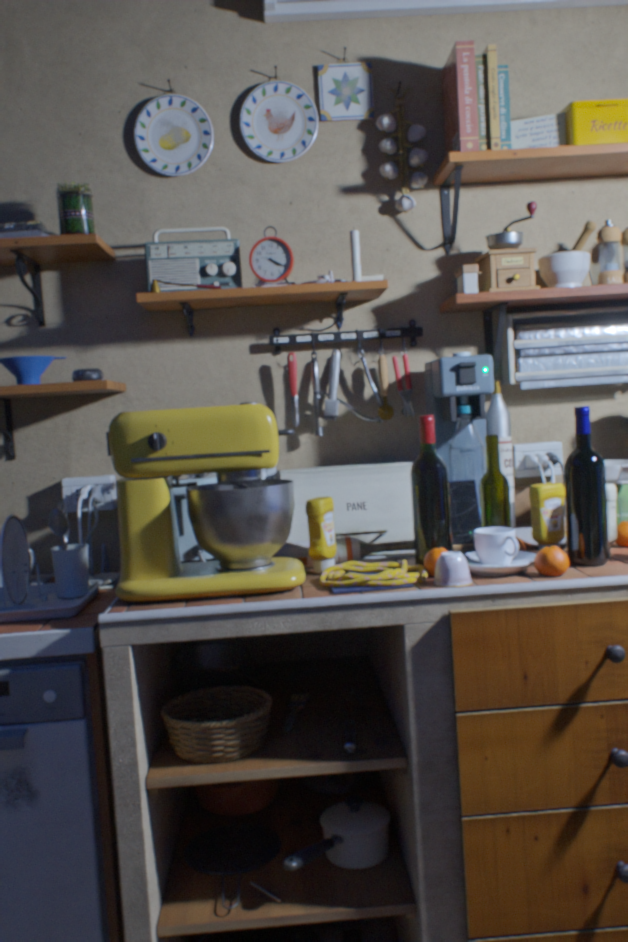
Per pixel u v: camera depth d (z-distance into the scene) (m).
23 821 1.567
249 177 2.114
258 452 1.554
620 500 1.941
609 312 2.128
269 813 1.948
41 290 2.104
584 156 1.965
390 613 1.495
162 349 2.133
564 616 1.489
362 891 1.614
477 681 1.489
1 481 2.136
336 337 2.114
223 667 1.918
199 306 2.072
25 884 1.575
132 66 2.084
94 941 1.588
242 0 2.085
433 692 1.508
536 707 1.503
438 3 2.062
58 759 1.562
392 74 2.114
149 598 1.520
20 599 1.759
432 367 2.016
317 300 2.100
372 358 2.158
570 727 1.503
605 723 1.505
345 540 1.764
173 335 2.132
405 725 1.555
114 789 1.493
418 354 2.163
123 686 1.481
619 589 1.511
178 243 1.997
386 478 1.971
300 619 1.488
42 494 2.143
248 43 2.093
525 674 1.493
